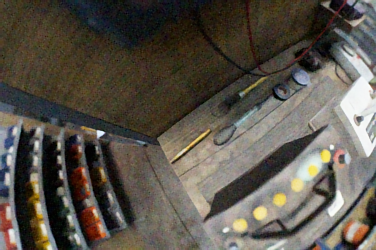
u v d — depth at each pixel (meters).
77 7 0.053
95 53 0.123
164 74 0.245
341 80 0.240
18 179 0.382
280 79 0.358
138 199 1.347
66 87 0.130
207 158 0.427
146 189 1.329
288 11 0.167
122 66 0.173
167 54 0.202
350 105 0.129
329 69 0.269
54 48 0.074
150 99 0.291
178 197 1.187
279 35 0.265
